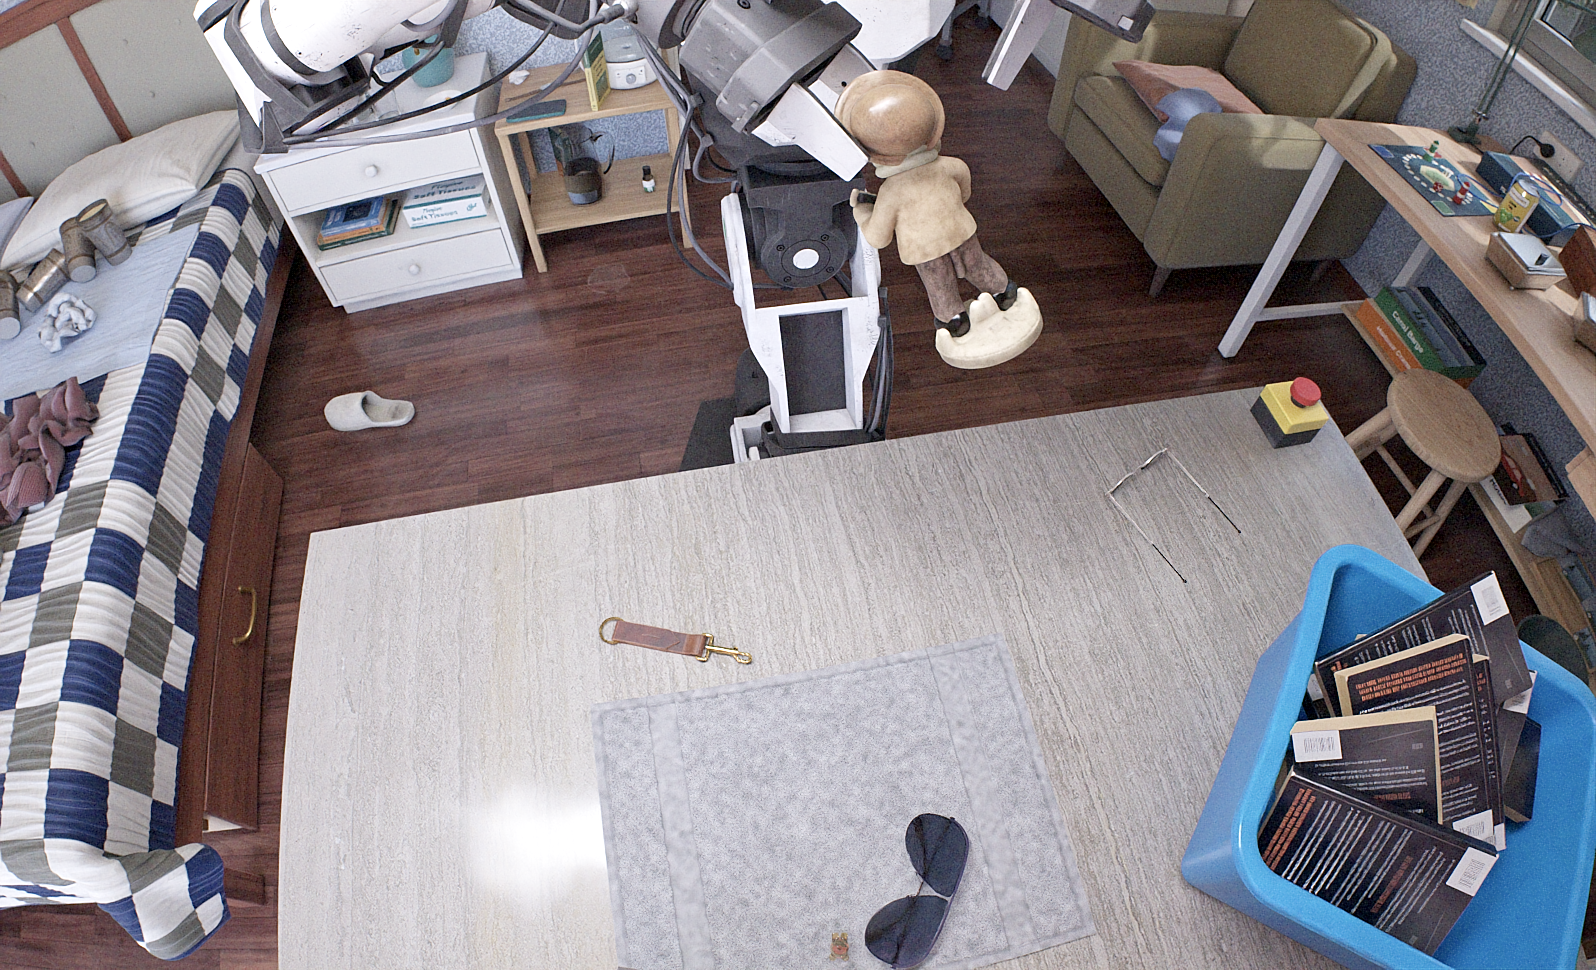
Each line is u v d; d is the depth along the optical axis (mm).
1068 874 634
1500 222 1171
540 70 1947
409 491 1763
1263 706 632
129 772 945
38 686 880
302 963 585
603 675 755
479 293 2150
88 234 1350
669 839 662
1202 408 938
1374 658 534
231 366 1519
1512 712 496
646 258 2210
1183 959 585
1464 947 507
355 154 1690
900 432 1837
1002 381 1925
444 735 718
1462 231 1173
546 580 815
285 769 691
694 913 625
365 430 1872
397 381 1964
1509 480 1430
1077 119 2197
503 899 631
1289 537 828
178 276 1402
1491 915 498
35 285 1335
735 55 387
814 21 401
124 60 1531
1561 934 404
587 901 633
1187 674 740
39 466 1081
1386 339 1743
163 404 1243
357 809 672
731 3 376
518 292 2145
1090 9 341
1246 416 931
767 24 384
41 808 779
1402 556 808
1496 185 1271
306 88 443
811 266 902
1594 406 924
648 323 2055
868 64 432
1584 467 940
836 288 2122
